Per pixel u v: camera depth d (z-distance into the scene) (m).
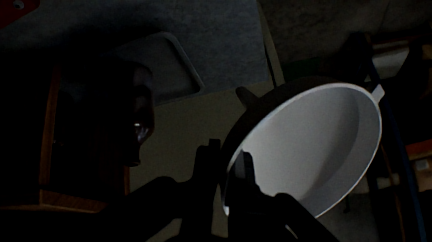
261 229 0.103
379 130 0.159
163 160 0.823
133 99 0.423
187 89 0.540
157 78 0.507
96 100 0.568
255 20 0.387
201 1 0.346
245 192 0.128
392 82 2.083
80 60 0.403
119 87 0.432
